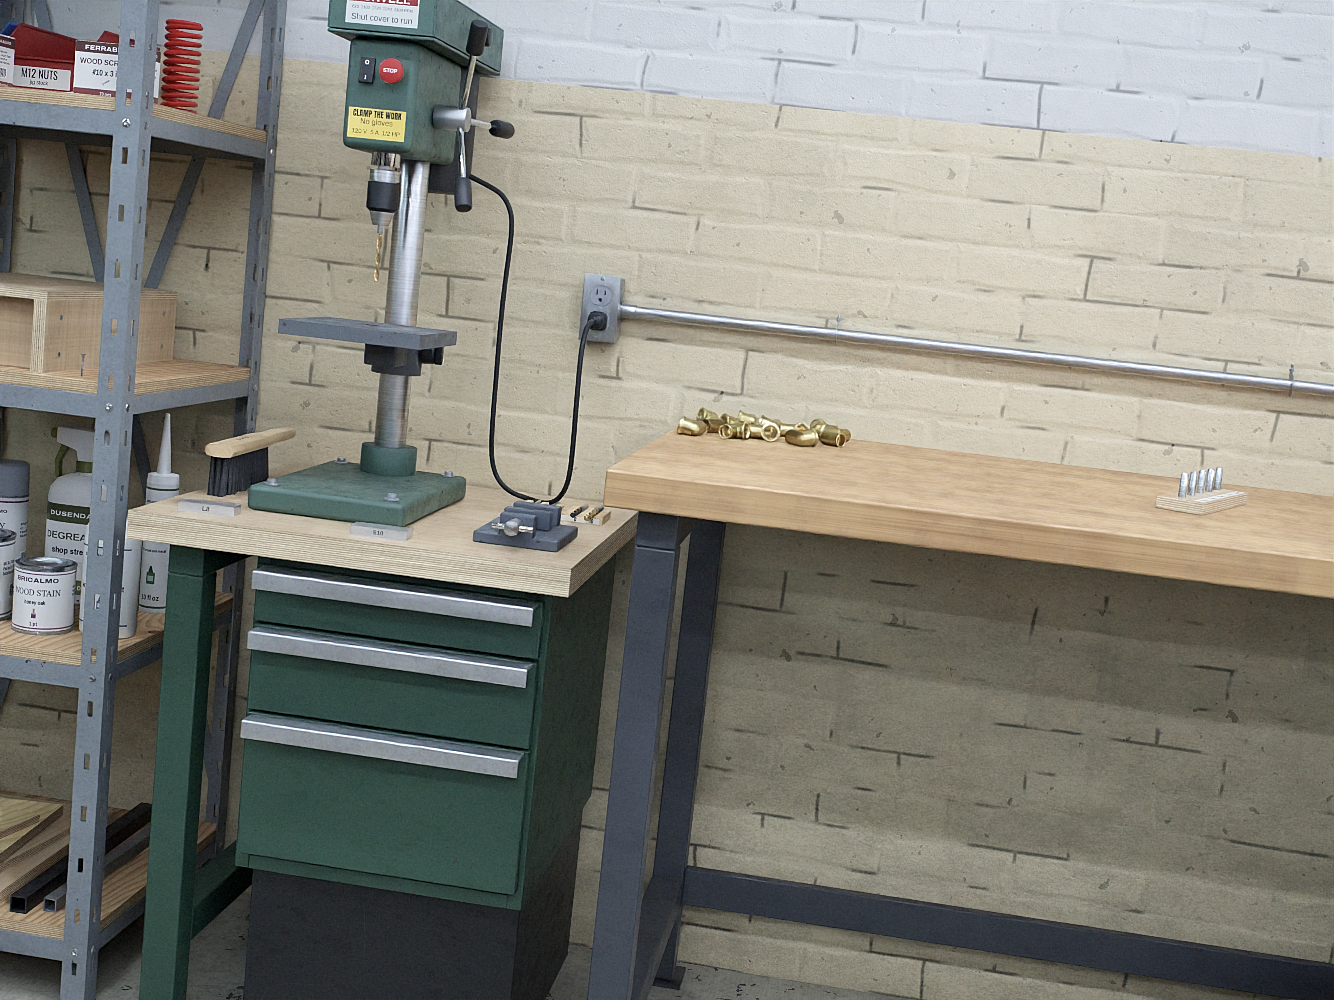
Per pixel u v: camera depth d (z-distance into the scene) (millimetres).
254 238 2725
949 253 2586
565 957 2740
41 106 2239
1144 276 2551
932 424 2621
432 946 2297
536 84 2642
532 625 2161
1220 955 2580
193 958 2601
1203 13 2494
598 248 2659
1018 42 2535
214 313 2759
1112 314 2564
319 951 2321
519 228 2673
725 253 2633
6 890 2457
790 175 2605
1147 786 2642
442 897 2240
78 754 2341
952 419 2616
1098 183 2544
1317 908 2628
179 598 2245
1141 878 2661
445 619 2176
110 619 2318
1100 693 2635
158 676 2849
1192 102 2511
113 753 2877
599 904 2057
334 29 2258
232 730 2832
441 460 2736
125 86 2217
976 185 2568
